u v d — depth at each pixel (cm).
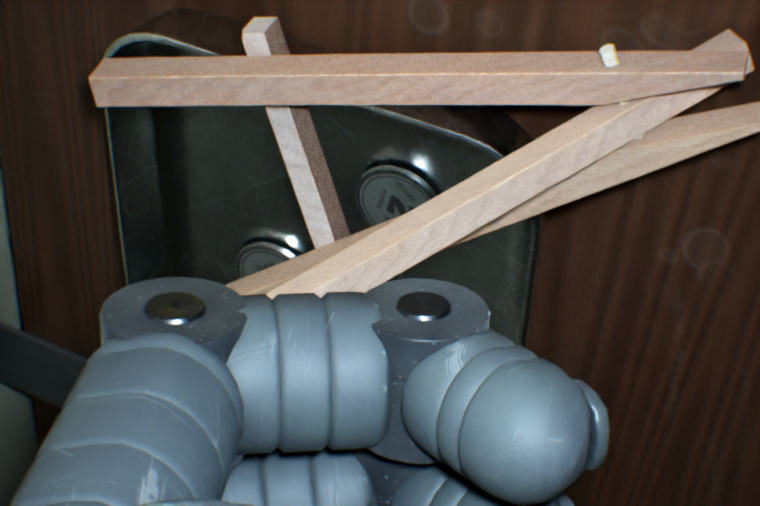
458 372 20.4
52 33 44.1
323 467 22.2
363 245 34.3
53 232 50.0
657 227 39.5
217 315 20.8
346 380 20.7
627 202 39.4
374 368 20.8
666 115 34.5
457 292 21.9
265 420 20.7
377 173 41.5
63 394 55.5
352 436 21.0
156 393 19.0
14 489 62.0
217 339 20.3
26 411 60.6
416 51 39.1
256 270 46.2
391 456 21.4
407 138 40.7
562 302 42.6
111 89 37.9
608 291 41.6
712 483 44.8
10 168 48.8
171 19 40.0
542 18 36.9
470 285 43.2
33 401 57.2
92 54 44.0
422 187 41.2
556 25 36.8
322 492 22.1
